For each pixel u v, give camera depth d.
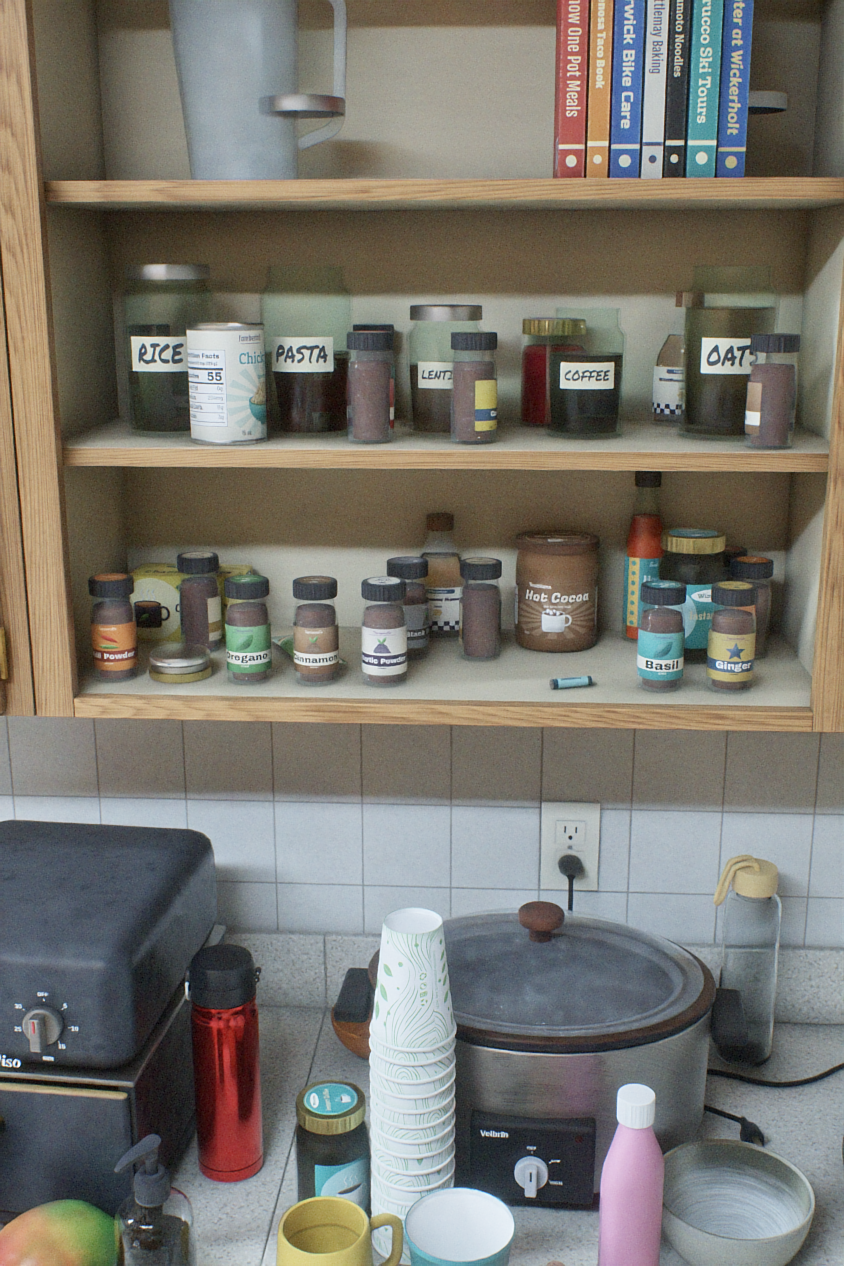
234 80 1.468
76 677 1.359
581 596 1.492
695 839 1.660
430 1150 1.267
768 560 1.468
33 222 1.235
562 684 1.374
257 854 1.703
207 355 1.306
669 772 1.640
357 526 1.585
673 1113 1.362
